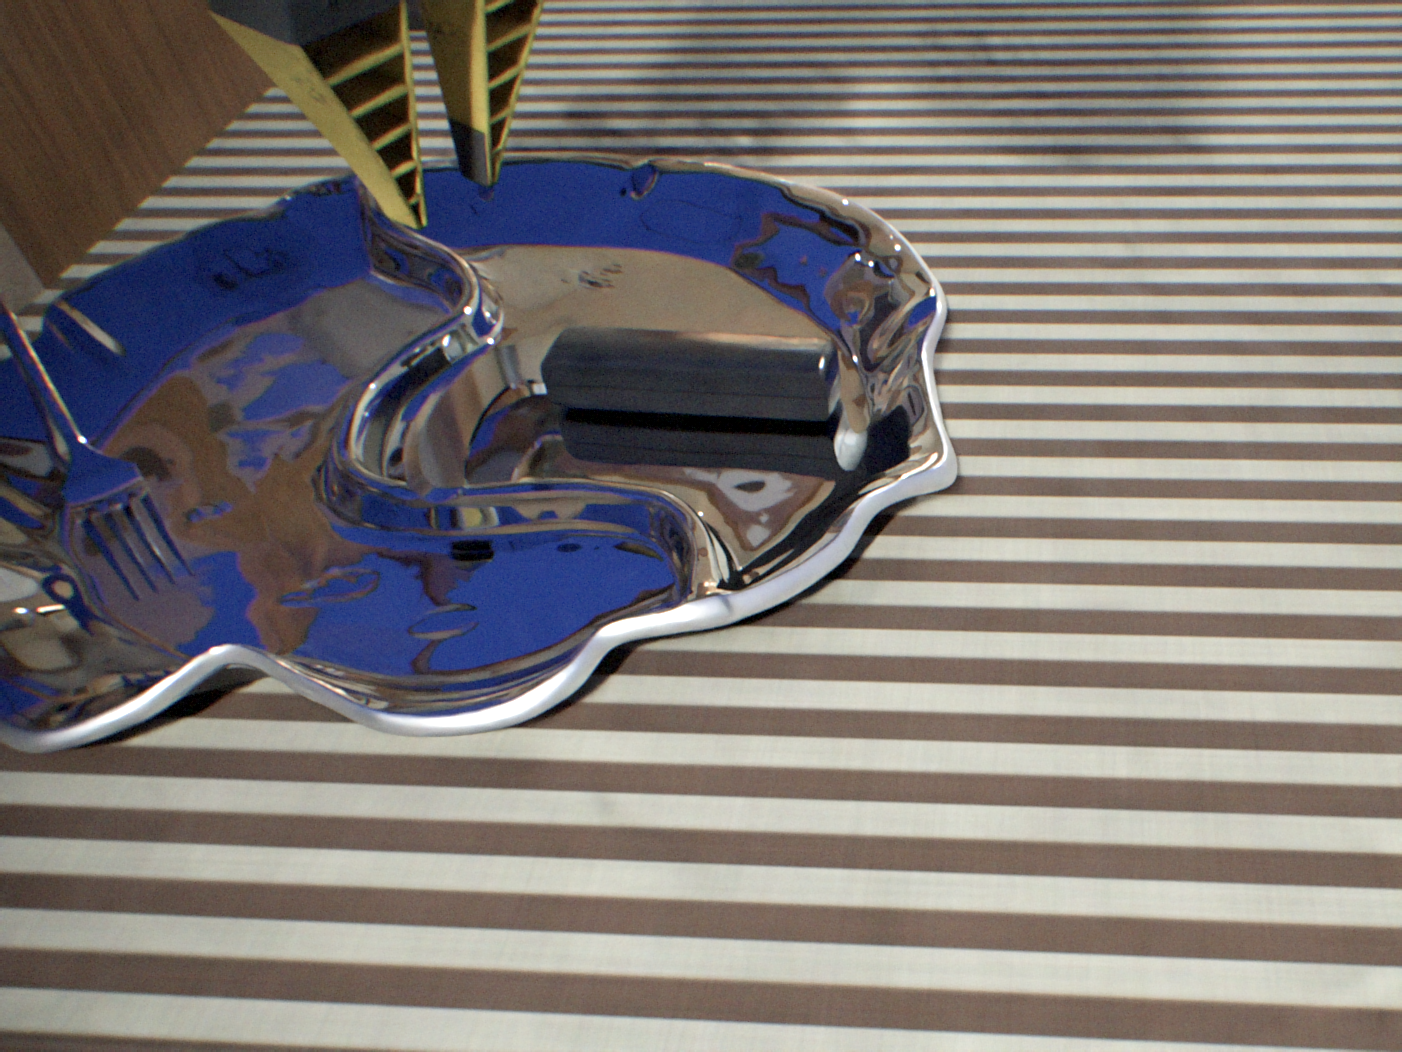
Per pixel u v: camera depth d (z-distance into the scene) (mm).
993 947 312
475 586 406
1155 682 373
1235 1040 292
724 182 562
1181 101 663
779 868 331
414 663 382
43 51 1226
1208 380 482
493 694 354
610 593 402
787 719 367
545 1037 299
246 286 538
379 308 533
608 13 784
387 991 309
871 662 382
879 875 328
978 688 373
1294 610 392
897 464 425
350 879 333
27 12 1207
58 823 349
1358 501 428
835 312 509
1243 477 439
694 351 454
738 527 423
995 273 544
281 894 330
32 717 352
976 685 374
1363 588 398
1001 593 402
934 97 677
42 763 365
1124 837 334
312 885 332
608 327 516
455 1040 299
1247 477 439
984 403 476
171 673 379
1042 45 724
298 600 405
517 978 310
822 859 332
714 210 558
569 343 461
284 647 389
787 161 628
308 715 375
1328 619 389
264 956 317
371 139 334
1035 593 401
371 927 322
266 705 378
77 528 434
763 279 535
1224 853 329
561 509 417
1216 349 496
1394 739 354
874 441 450
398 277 546
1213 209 578
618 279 543
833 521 394
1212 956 308
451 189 575
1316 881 322
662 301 529
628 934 318
